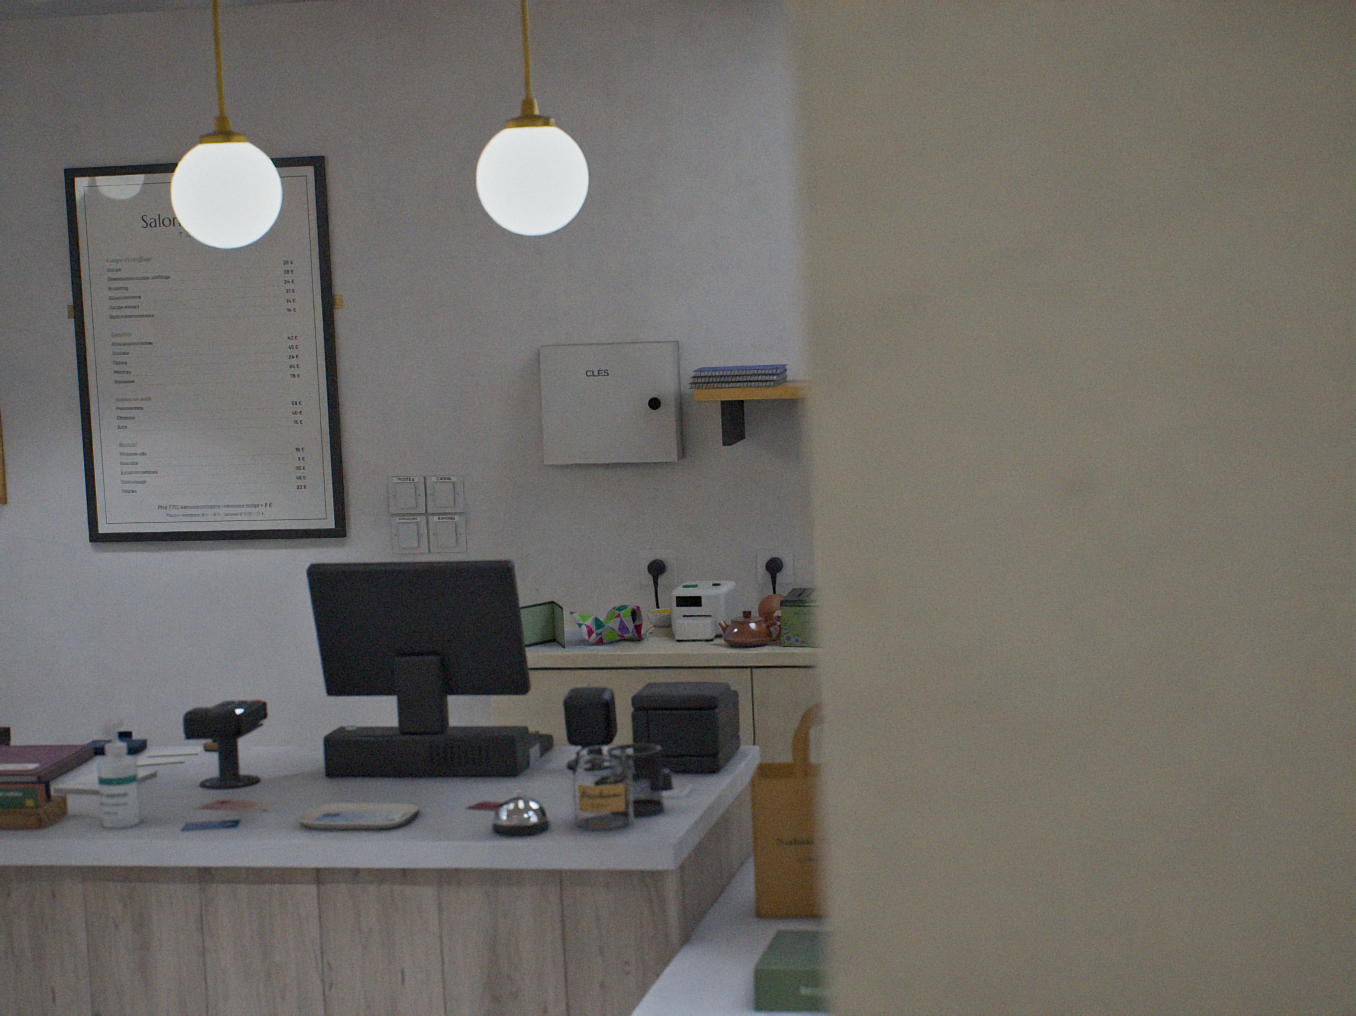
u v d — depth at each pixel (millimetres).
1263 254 1093
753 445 5946
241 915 4101
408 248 6054
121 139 6162
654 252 5941
